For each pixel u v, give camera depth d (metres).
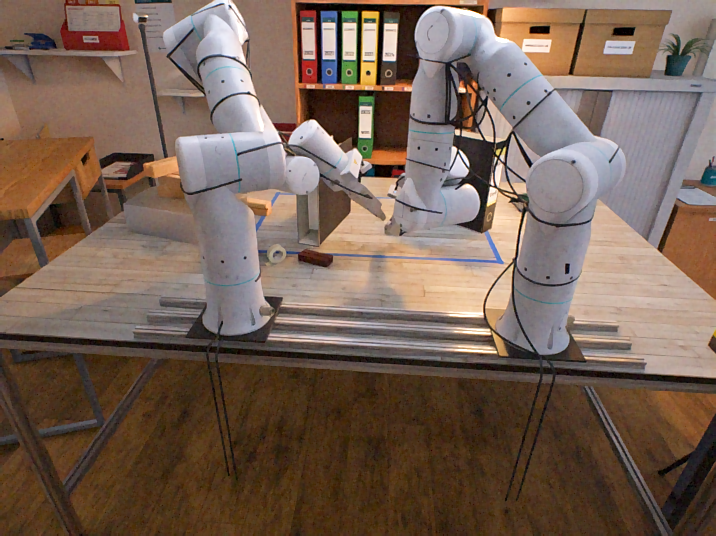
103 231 1.545
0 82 2.662
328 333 1.062
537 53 1.995
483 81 0.937
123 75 2.617
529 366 0.972
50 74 2.653
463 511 1.597
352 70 2.212
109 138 2.812
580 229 0.840
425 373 1.016
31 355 2.255
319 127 1.183
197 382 2.142
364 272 1.322
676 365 0.981
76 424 1.878
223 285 0.964
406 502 1.624
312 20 2.121
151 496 1.629
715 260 2.363
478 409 2.019
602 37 1.946
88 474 1.703
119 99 2.691
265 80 2.572
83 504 1.598
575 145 0.844
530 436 1.891
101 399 2.037
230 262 0.940
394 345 0.994
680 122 2.071
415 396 2.083
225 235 0.909
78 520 1.469
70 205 3.061
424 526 1.547
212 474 1.711
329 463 1.761
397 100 2.540
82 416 1.949
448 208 1.093
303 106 2.416
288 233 1.554
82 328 1.064
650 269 1.365
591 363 0.970
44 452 1.300
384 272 1.323
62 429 1.856
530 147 0.926
